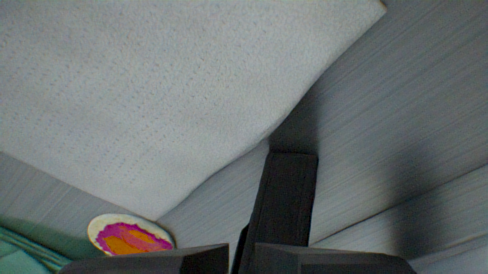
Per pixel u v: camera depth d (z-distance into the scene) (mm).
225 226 482
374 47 298
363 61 307
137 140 392
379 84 319
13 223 537
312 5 277
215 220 476
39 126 397
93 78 347
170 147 392
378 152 368
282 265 132
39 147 417
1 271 586
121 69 337
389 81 316
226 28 298
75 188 466
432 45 292
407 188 396
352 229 443
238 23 293
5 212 520
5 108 385
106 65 336
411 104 328
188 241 515
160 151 397
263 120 352
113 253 537
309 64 308
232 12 289
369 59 305
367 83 320
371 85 320
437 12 275
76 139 403
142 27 307
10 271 582
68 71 345
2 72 356
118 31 312
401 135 351
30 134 406
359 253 116
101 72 341
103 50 326
